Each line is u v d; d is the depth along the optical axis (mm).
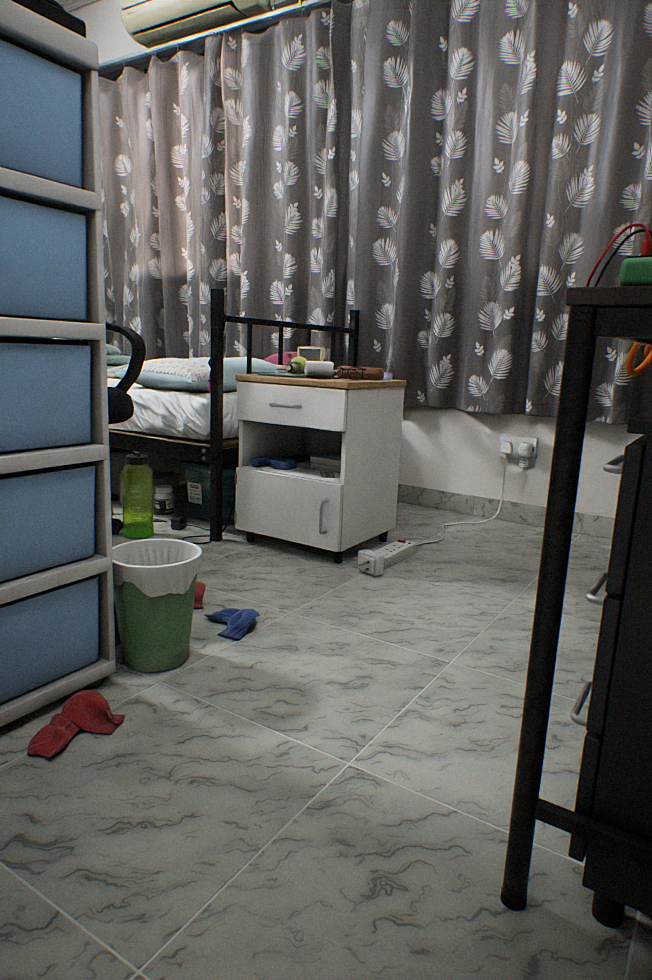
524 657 1470
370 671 1375
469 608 1744
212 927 753
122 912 768
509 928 768
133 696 1240
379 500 2202
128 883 809
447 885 827
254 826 915
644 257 627
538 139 2360
